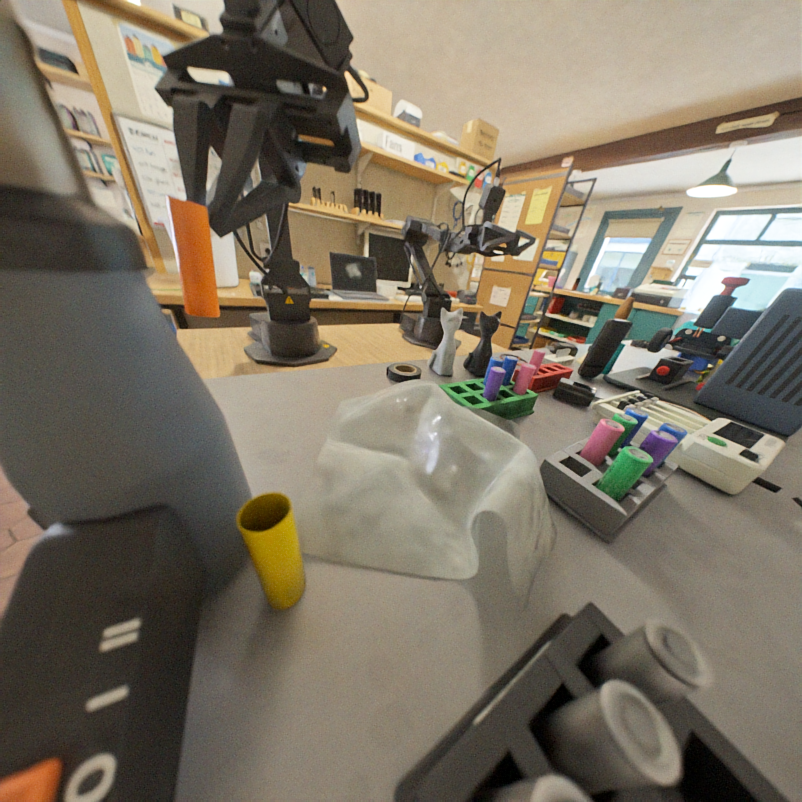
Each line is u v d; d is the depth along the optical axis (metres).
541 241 2.003
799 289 0.347
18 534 0.939
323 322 2.108
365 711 0.111
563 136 2.682
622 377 0.531
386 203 1.906
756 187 3.131
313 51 0.204
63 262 0.067
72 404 0.076
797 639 0.157
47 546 0.081
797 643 0.155
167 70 0.189
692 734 0.099
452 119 2.662
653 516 0.229
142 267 0.085
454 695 0.119
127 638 0.075
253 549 0.107
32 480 0.080
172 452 0.098
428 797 0.079
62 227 0.065
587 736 0.077
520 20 1.523
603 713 0.073
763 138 1.967
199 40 0.169
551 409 0.391
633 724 0.071
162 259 1.477
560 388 0.417
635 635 0.096
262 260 0.518
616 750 0.069
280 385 0.351
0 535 0.929
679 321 2.364
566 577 0.172
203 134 0.172
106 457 0.084
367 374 0.419
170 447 0.097
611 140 2.630
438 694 0.118
